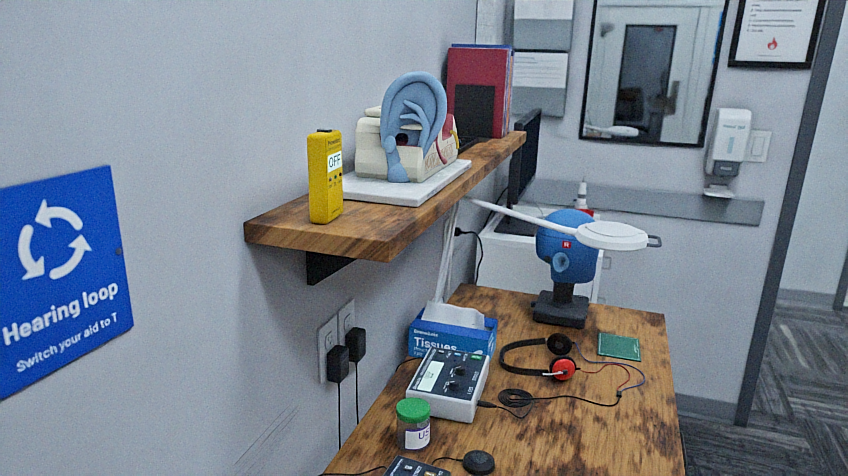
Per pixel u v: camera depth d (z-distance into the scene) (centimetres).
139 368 66.0
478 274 205.5
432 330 146.4
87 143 56.0
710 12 206.2
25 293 51.4
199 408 77.2
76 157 55.0
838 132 333.9
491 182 243.5
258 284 86.8
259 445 92.8
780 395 269.3
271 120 84.8
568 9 217.0
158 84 63.5
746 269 228.3
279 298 93.0
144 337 66.2
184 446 75.2
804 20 198.6
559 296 171.2
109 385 62.2
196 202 71.6
